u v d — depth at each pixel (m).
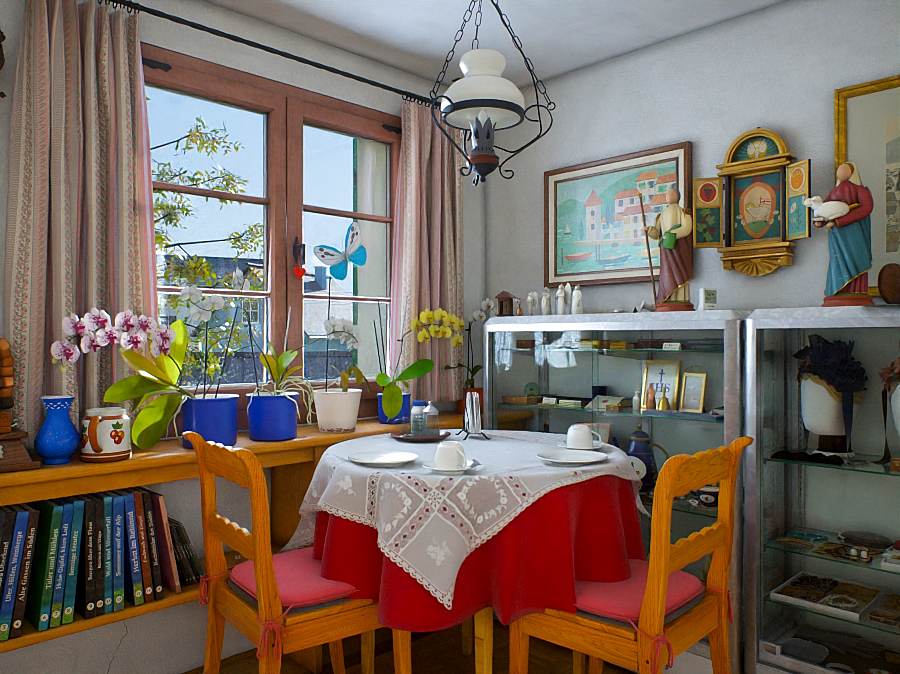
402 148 2.879
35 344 1.872
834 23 2.263
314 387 2.424
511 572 1.683
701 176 2.584
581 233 2.942
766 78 2.417
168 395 2.033
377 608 1.825
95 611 1.852
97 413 1.867
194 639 2.337
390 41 2.689
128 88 2.038
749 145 2.439
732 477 1.811
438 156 2.931
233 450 1.615
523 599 1.726
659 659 1.528
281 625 1.671
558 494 1.733
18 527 1.726
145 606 1.944
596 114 2.908
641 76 2.759
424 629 1.638
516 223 3.216
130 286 2.027
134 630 2.199
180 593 2.025
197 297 2.136
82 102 2.029
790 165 2.299
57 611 1.789
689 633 1.710
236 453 1.604
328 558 1.834
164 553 2.033
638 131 2.769
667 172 2.663
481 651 1.815
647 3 2.386
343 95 2.768
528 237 3.166
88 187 1.971
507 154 3.254
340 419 2.431
